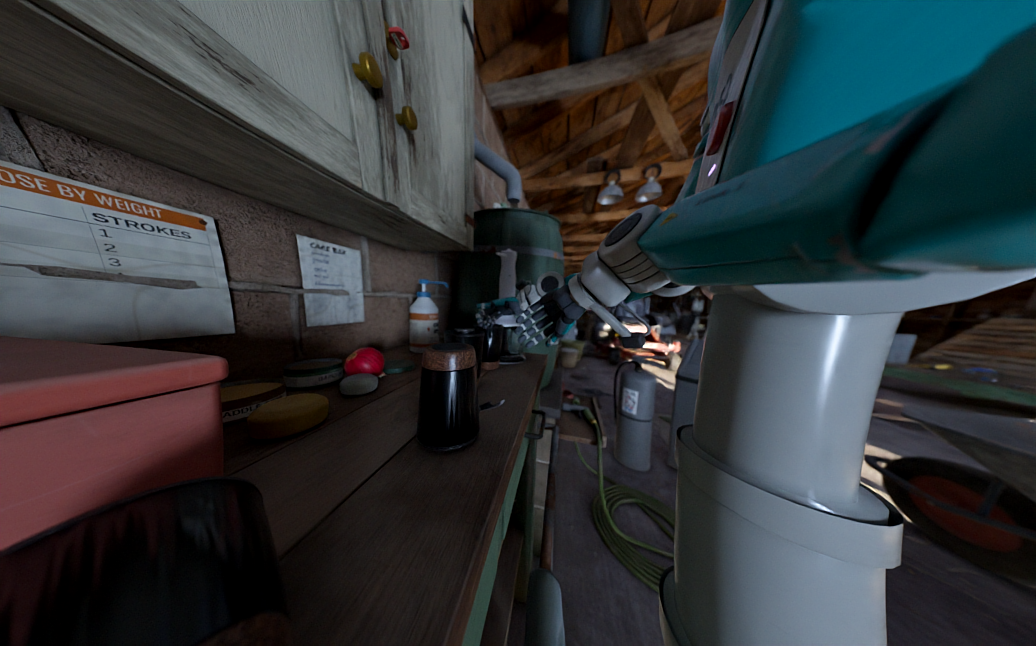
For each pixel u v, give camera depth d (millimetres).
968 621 1183
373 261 793
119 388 187
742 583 251
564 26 1619
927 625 1133
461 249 856
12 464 171
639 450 1617
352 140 409
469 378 311
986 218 89
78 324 387
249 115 295
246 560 136
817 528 220
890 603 1169
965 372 3727
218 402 225
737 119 215
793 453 228
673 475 1627
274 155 346
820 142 130
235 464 302
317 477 274
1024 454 1069
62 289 379
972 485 1379
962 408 3425
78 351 230
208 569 128
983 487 1360
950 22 162
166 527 141
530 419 653
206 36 276
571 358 3887
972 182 90
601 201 2772
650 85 1732
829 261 118
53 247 375
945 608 1205
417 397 470
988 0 159
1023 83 89
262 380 463
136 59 249
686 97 2858
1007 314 5028
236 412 383
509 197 1168
